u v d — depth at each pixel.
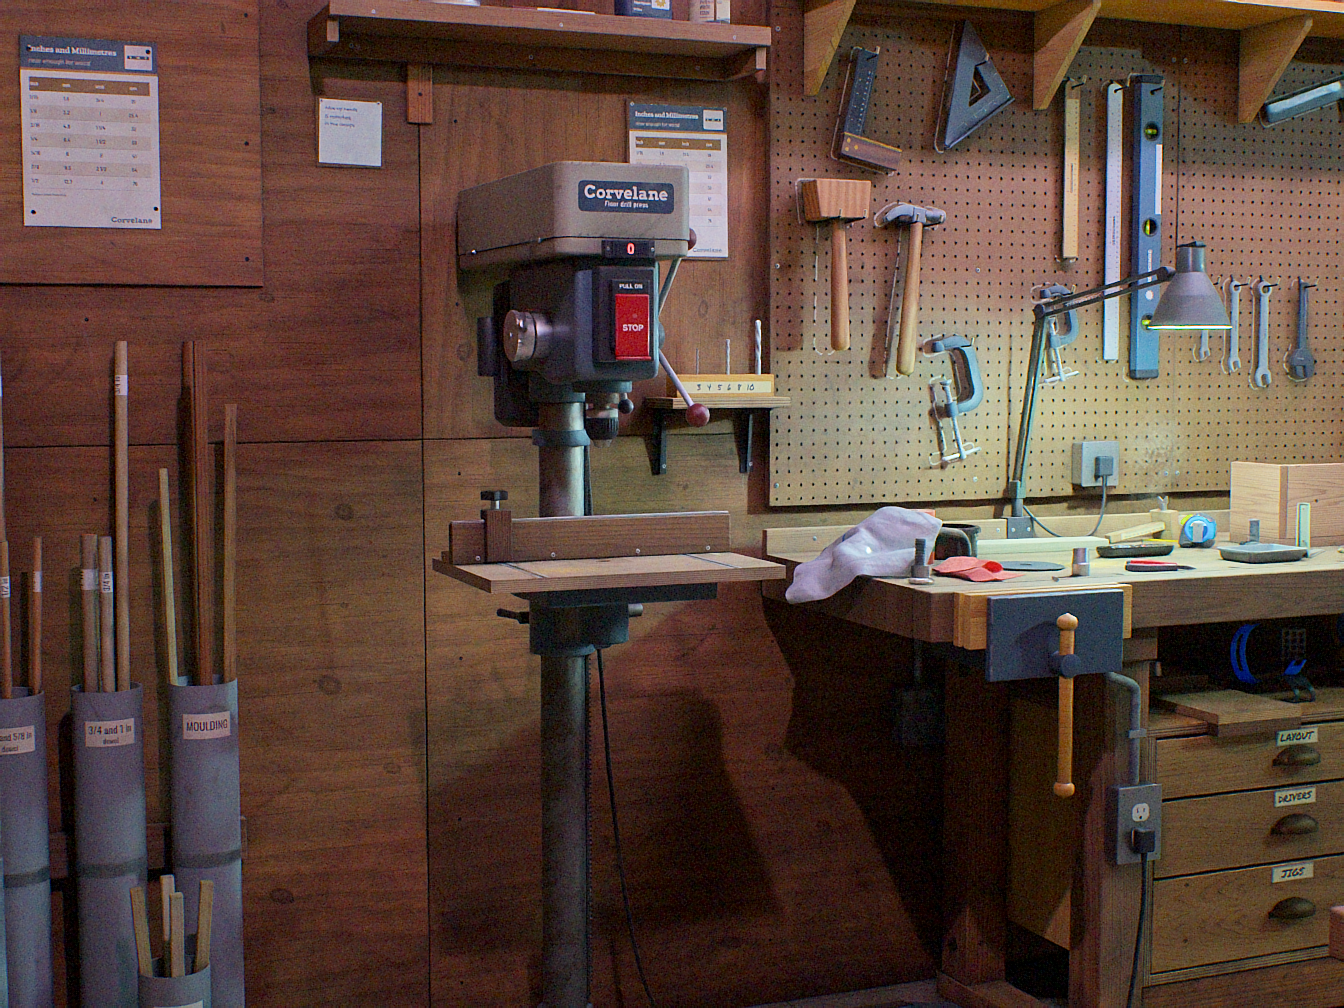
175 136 2.932
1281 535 3.423
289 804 3.096
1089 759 3.047
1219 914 3.136
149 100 2.910
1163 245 3.675
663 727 3.354
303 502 3.067
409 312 3.112
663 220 2.672
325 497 3.080
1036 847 3.364
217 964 2.929
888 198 3.425
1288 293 3.807
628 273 2.652
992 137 3.502
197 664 2.977
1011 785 3.436
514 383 3.020
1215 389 3.752
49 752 2.938
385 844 3.167
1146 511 3.737
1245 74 3.696
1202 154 3.696
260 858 3.084
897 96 3.416
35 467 2.897
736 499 3.377
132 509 2.960
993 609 2.766
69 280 2.886
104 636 2.825
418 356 3.124
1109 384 3.650
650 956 3.379
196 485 2.862
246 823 3.070
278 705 3.076
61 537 2.920
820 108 3.356
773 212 3.335
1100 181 3.605
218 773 2.909
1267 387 3.804
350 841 3.142
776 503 3.382
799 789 3.474
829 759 3.494
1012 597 2.779
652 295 2.669
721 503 3.365
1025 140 3.531
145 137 2.912
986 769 3.421
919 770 3.574
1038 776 3.351
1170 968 3.103
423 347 3.126
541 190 2.670
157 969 2.845
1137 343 3.629
